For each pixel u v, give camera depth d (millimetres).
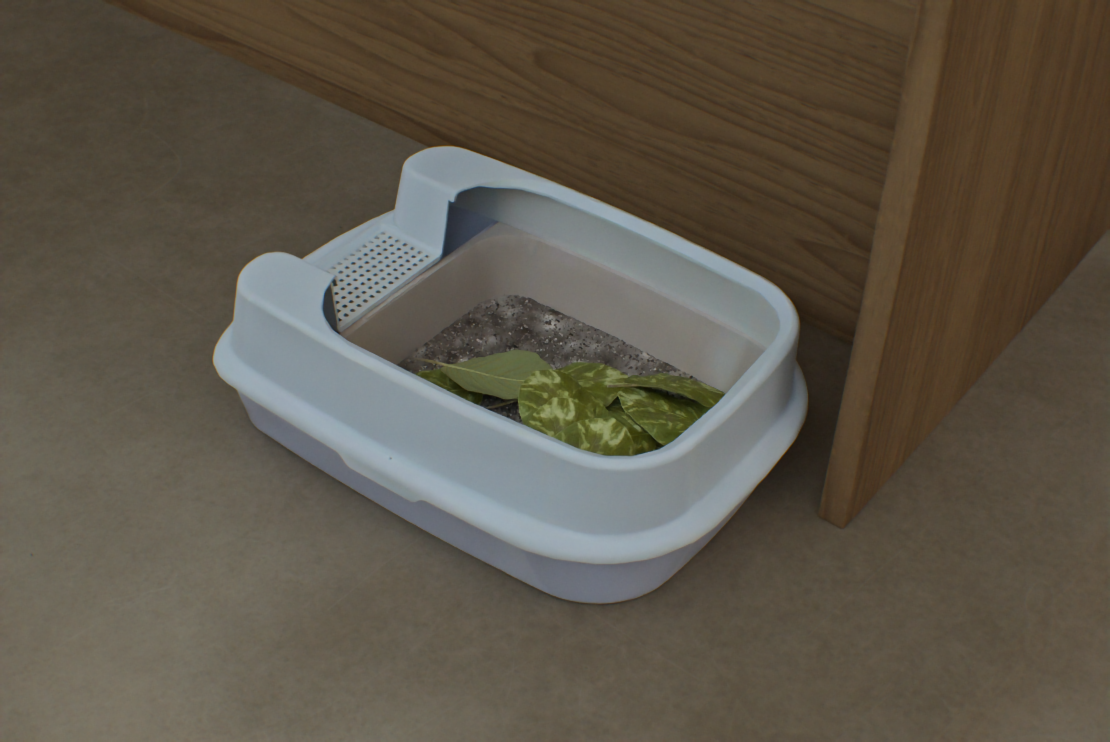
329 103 2125
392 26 1985
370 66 2045
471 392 1646
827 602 1485
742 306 1625
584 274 1736
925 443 1663
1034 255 1730
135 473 1568
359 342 1628
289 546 1505
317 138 2056
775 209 1758
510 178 1689
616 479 1370
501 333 1736
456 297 1742
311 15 2067
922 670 1425
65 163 1989
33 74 2161
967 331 1628
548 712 1372
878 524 1568
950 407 1698
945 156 1345
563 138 1901
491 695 1383
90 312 1760
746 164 1753
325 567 1488
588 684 1398
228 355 1572
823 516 1567
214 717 1345
